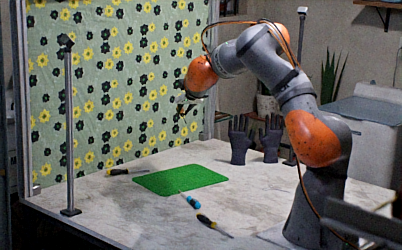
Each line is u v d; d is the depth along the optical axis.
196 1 3.318
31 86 2.698
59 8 2.719
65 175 2.929
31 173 2.742
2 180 2.445
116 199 2.767
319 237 2.366
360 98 4.278
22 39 2.586
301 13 3.036
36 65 2.695
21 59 2.590
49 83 2.760
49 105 2.784
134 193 2.833
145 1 3.062
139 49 3.097
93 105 2.962
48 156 2.838
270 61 2.375
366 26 4.360
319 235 2.367
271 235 2.467
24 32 2.575
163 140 3.356
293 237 2.409
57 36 2.740
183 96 2.912
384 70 4.335
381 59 4.334
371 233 0.707
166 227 2.527
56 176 2.893
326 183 2.370
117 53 3.001
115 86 3.035
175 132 3.411
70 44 2.379
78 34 2.817
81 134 2.946
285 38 2.453
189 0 3.279
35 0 2.629
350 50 4.465
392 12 4.229
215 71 2.639
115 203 2.727
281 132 3.221
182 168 3.128
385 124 3.754
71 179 2.576
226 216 2.639
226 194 2.854
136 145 3.219
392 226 0.690
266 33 2.407
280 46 2.439
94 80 2.935
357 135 3.882
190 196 2.759
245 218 2.627
